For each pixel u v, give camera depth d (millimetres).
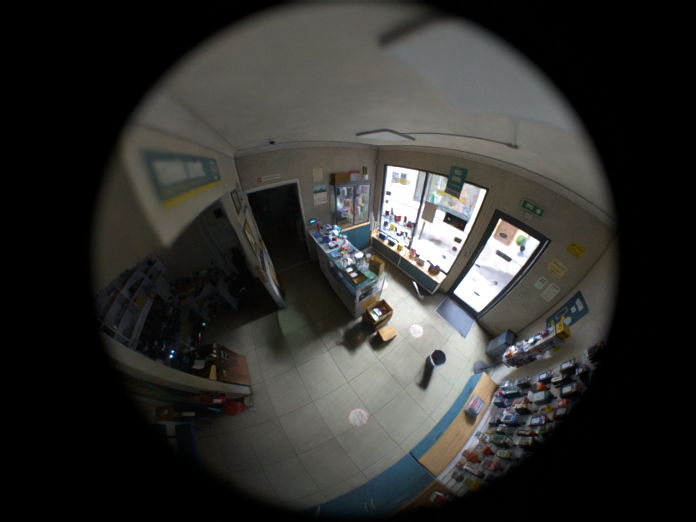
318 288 2944
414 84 311
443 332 2088
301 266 3486
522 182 927
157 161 146
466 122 523
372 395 1392
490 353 1516
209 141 542
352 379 1585
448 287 2630
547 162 354
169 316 1152
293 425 978
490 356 1515
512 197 1127
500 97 153
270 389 1325
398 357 1829
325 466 567
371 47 141
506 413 430
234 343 1764
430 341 1988
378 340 2077
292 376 1544
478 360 1540
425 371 1599
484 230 1671
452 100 316
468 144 988
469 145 1009
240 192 1635
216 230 1868
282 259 3693
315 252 3509
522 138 333
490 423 482
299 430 936
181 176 304
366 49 151
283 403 1203
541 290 990
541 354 568
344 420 1110
